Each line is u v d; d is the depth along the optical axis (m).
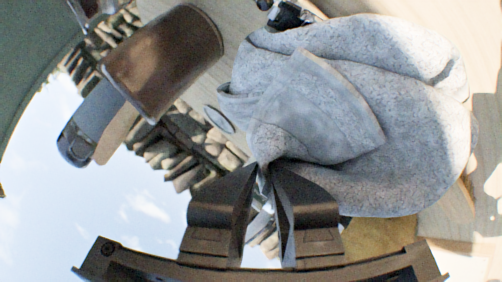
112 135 0.206
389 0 0.059
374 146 0.101
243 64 0.125
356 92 0.083
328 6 0.090
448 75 0.057
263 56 0.108
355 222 0.190
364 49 0.077
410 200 0.082
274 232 1.143
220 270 0.058
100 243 0.060
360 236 0.177
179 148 1.124
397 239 0.155
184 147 1.113
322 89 0.097
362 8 0.076
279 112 0.126
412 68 0.067
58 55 0.416
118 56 0.135
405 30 0.054
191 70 0.182
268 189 0.141
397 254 0.052
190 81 0.194
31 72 0.334
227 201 0.075
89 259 0.052
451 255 0.130
